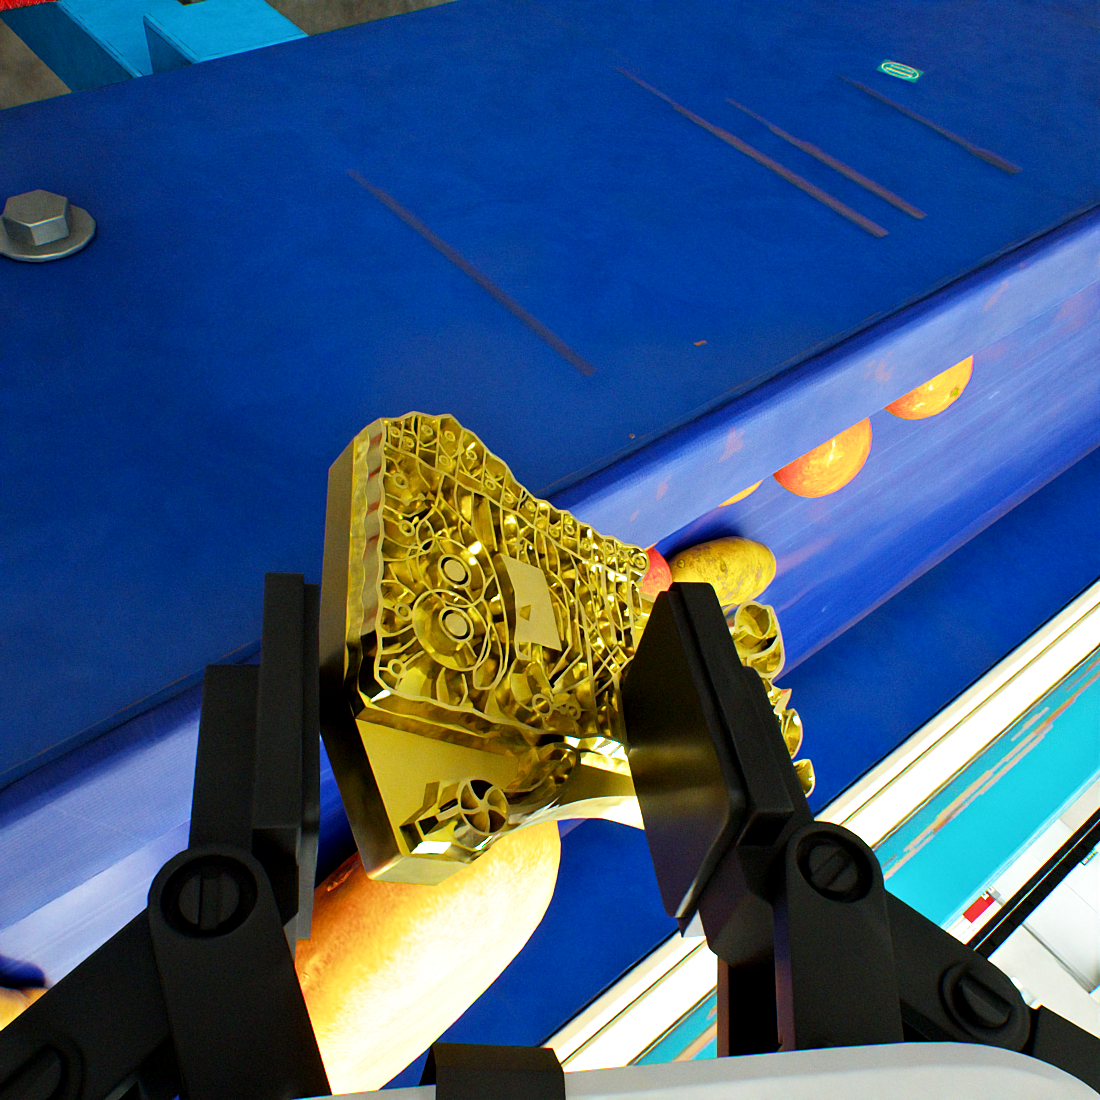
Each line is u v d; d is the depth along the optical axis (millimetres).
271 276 311
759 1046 130
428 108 384
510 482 181
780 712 192
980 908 6150
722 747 133
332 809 521
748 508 618
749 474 305
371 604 149
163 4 497
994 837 1127
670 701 148
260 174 346
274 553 243
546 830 519
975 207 371
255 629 229
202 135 358
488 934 503
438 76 400
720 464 288
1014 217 369
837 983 114
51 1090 95
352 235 328
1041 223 368
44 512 245
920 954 125
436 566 159
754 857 130
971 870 1100
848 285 333
